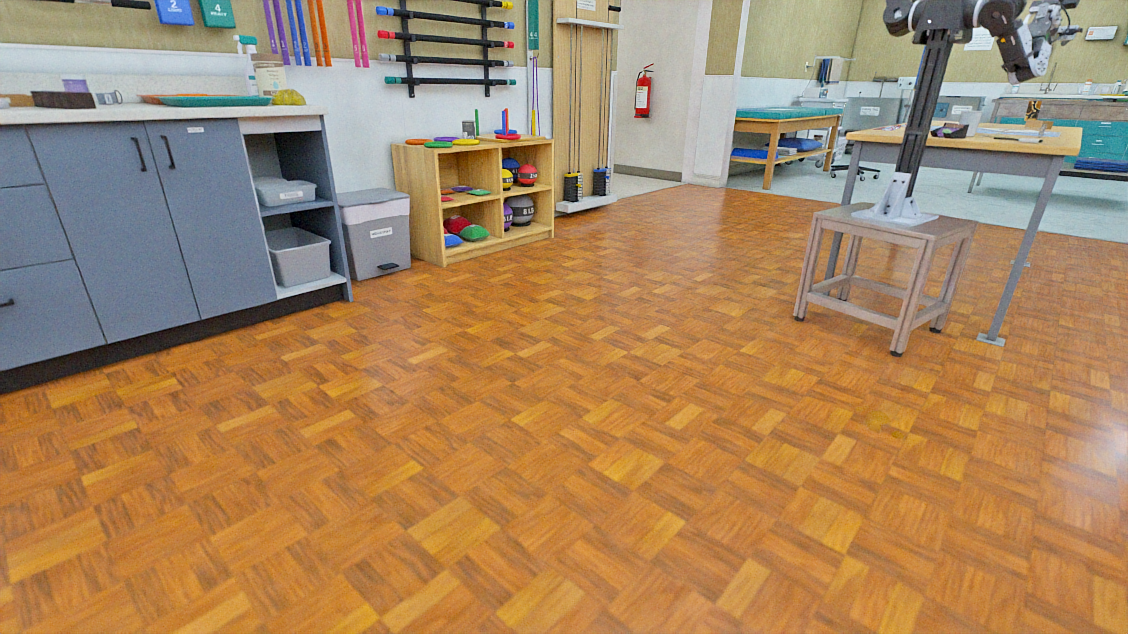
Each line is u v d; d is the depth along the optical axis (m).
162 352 1.974
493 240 3.150
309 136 2.232
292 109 2.003
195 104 1.810
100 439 1.495
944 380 1.868
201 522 1.221
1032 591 1.085
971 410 1.696
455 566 1.121
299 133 2.286
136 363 1.895
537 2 3.320
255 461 1.419
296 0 2.361
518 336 2.142
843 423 1.619
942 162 2.101
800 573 1.117
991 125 2.885
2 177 1.518
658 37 5.317
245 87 2.322
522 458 1.446
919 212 2.047
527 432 1.554
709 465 1.431
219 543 1.167
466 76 3.167
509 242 3.278
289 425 1.569
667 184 5.486
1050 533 1.228
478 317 2.310
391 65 2.811
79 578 1.080
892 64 7.690
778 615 1.028
